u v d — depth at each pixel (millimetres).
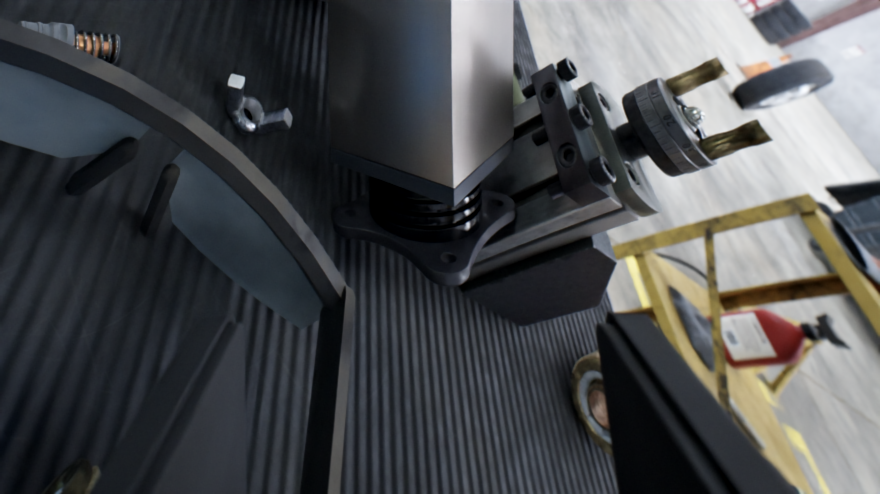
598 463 267
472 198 198
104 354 144
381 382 198
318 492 131
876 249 6102
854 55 21041
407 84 183
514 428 237
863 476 3500
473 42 184
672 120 194
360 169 201
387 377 201
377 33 190
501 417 235
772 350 1596
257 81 223
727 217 1519
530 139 232
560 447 253
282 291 167
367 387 193
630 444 75
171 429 67
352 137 202
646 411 68
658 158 198
